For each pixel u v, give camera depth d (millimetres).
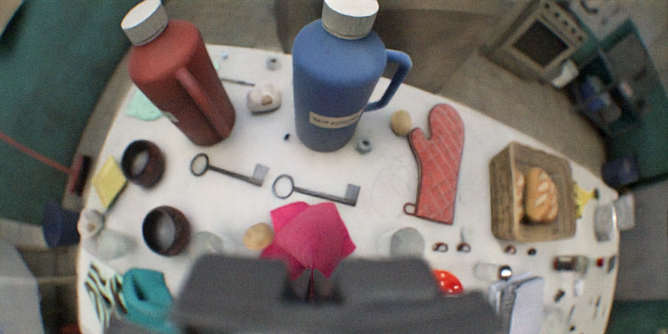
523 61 1488
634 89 942
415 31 563
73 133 883
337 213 350
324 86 230
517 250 436
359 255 387
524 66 1512
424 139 437
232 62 449
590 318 417
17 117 327
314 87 238
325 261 238
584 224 505
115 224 319
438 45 669
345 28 184
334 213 332
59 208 637
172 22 189
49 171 686
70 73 706
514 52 1447
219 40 1323
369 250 391
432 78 914
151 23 153
